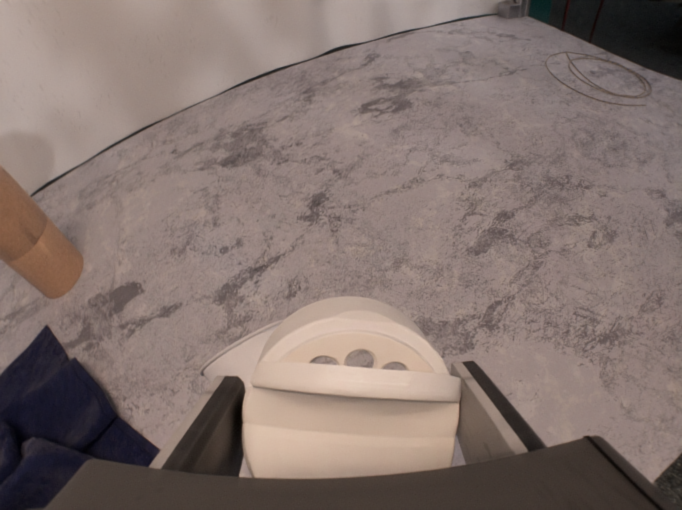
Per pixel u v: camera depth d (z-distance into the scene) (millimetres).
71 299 368
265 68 623
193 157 493
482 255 344
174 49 506
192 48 519
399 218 383
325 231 383
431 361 107
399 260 352
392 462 96
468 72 559
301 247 374
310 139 481
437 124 474
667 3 2833
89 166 533
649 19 2646
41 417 263
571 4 3016
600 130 445
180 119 568
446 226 370
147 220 428
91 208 463
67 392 277
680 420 223
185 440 75
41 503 216
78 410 274
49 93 437
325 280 348
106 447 260
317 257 365
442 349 294
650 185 374
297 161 457
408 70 575
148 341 327
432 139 455
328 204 406
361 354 301
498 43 632
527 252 340
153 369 309
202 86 576
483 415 82
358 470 94
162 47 493
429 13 677
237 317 334
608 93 504
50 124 469
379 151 451
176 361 312
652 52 2238
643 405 234
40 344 329
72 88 456
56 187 517
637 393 241
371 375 83
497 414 78
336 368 83
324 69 606
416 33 678
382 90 541
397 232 372
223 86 599
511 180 399
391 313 117
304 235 383
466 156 430
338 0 588
